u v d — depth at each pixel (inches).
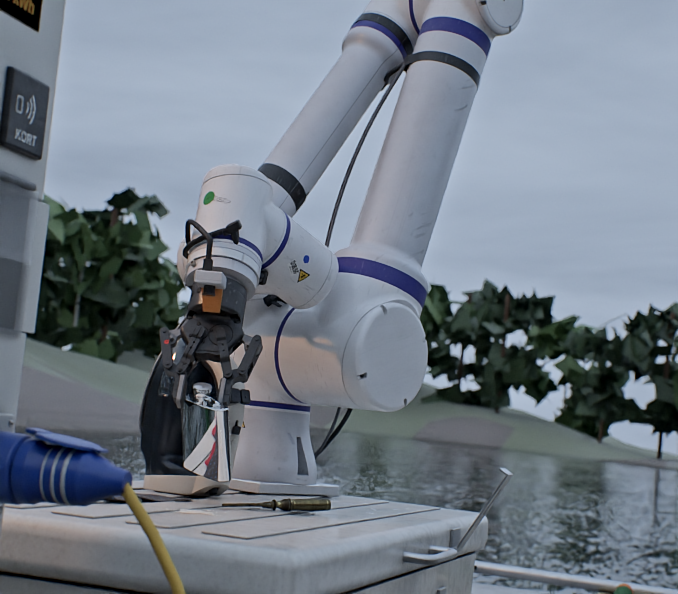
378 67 88.15
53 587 54.15
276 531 57.78
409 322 79.95
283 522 62.69
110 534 53.36
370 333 77.54
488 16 85.46
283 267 75.53
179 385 69.14
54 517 55.08
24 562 54.15
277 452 82.79
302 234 76.31
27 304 50.66
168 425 73.64
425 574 73.92
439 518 78.59
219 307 70.14
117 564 52.96
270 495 80.72
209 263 69.23
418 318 80.94
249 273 71.81
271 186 75.30
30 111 49.42
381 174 83.14
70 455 46.46
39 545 54.00
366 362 77.34
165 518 58.37
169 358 69.90
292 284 76.51
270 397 83.31
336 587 56.64
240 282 72.03
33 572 54.16
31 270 50.75
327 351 78.58
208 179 74.44
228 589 51.57
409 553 66.89
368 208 82.60
